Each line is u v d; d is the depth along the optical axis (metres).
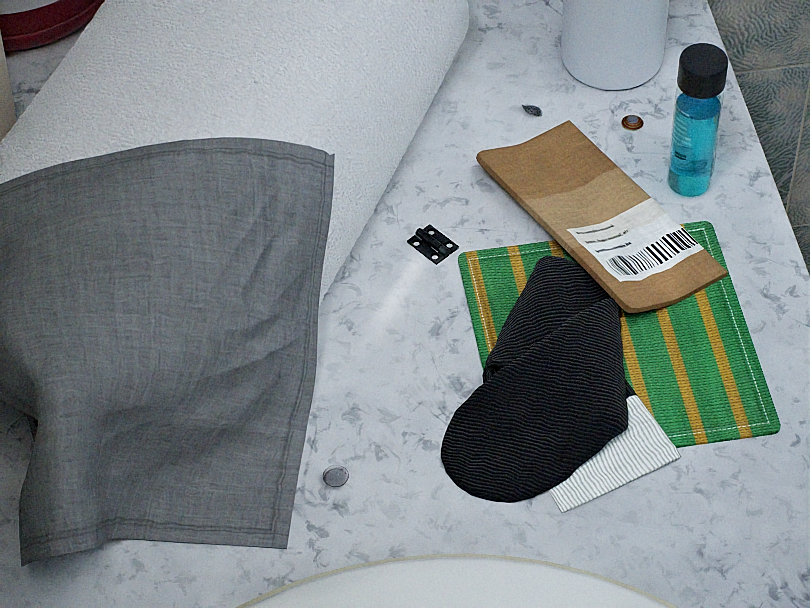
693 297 1.211
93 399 1.038
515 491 1.124
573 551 1.103
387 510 1.122
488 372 1.167
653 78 1.332
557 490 1.124
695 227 1.246
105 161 1.128
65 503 1.024
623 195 1.259
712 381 1.171
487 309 1.208
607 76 1.313
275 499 1.126
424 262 1.235
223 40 1.187
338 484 1.132
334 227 1.183
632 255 1.226
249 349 1.115
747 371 1.175
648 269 1.219
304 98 1.173
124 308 1.074
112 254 1.084
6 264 1.095
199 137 1.140
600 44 1.294
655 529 1.111
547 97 1.323
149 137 1.141
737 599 1.082
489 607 1.069
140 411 1.073
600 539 1.107
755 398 1.163
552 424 1.144
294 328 1.146
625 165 1.283
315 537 1.111
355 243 1.246
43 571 1.101
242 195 1.124
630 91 1.325
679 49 1.349
